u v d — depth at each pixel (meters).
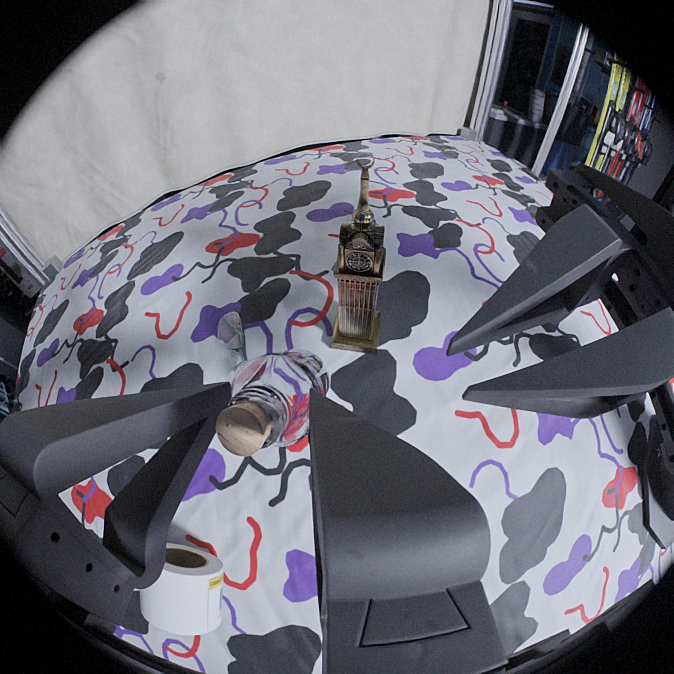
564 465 0.190
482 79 0.453
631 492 0.155
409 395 0.236
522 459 0.199
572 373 0.052
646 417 0.198
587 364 0.050
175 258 0.341
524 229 0.374
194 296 0.300
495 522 0.173
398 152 0.517
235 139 0.438
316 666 0.107
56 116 0.164
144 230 0.394
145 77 0.228
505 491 0.186
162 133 0.343
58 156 0.226
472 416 0.224
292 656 0.113
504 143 0.991
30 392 0.223
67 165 0.256
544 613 0.111
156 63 0.213
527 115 0.972
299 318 0.280
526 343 0.261
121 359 0.256
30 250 0.286
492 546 0.161
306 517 0.184
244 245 0.344
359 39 0.327
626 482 0.163
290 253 0.331
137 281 0.322
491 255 0.333
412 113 0.544
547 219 0.105
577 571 0.127
